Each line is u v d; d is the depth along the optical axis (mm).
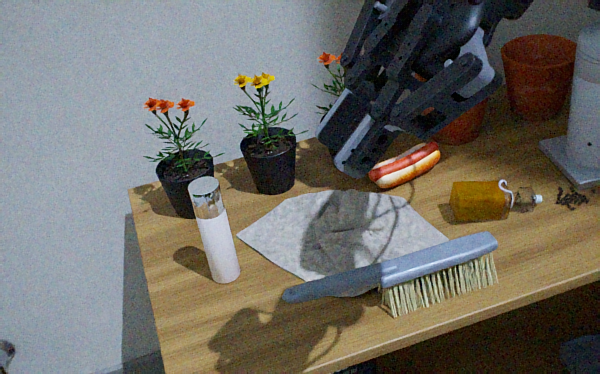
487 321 1625
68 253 1267
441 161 1152
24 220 1205
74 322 1354
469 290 909
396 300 881
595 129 1025
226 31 1139
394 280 862
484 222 1015
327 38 1202
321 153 1215
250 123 1243
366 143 411
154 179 1242
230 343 885
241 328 904
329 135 449
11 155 1136
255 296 948
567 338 1558
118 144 1185
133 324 1403
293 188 1141
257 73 1196
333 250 976
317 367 839
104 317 1370
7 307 1288
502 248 966
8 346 1326
